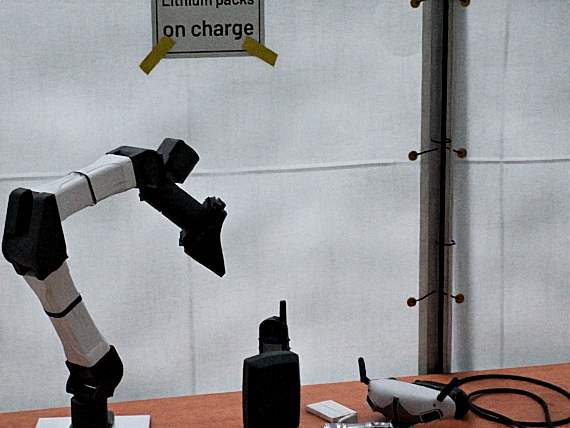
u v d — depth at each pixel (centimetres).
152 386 278.7
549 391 278.5
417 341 290.6
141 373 277.7
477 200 287.7
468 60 281.6
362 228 283.1
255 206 276.7
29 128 263.7
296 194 278.3
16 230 238.2
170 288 275.8
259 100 272.8
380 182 282.1
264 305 281.1
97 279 272.1
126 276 273.3
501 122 285.7
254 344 282.2
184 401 274.0
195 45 266.9
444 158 280.7
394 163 282.1
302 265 281.5
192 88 269.4
